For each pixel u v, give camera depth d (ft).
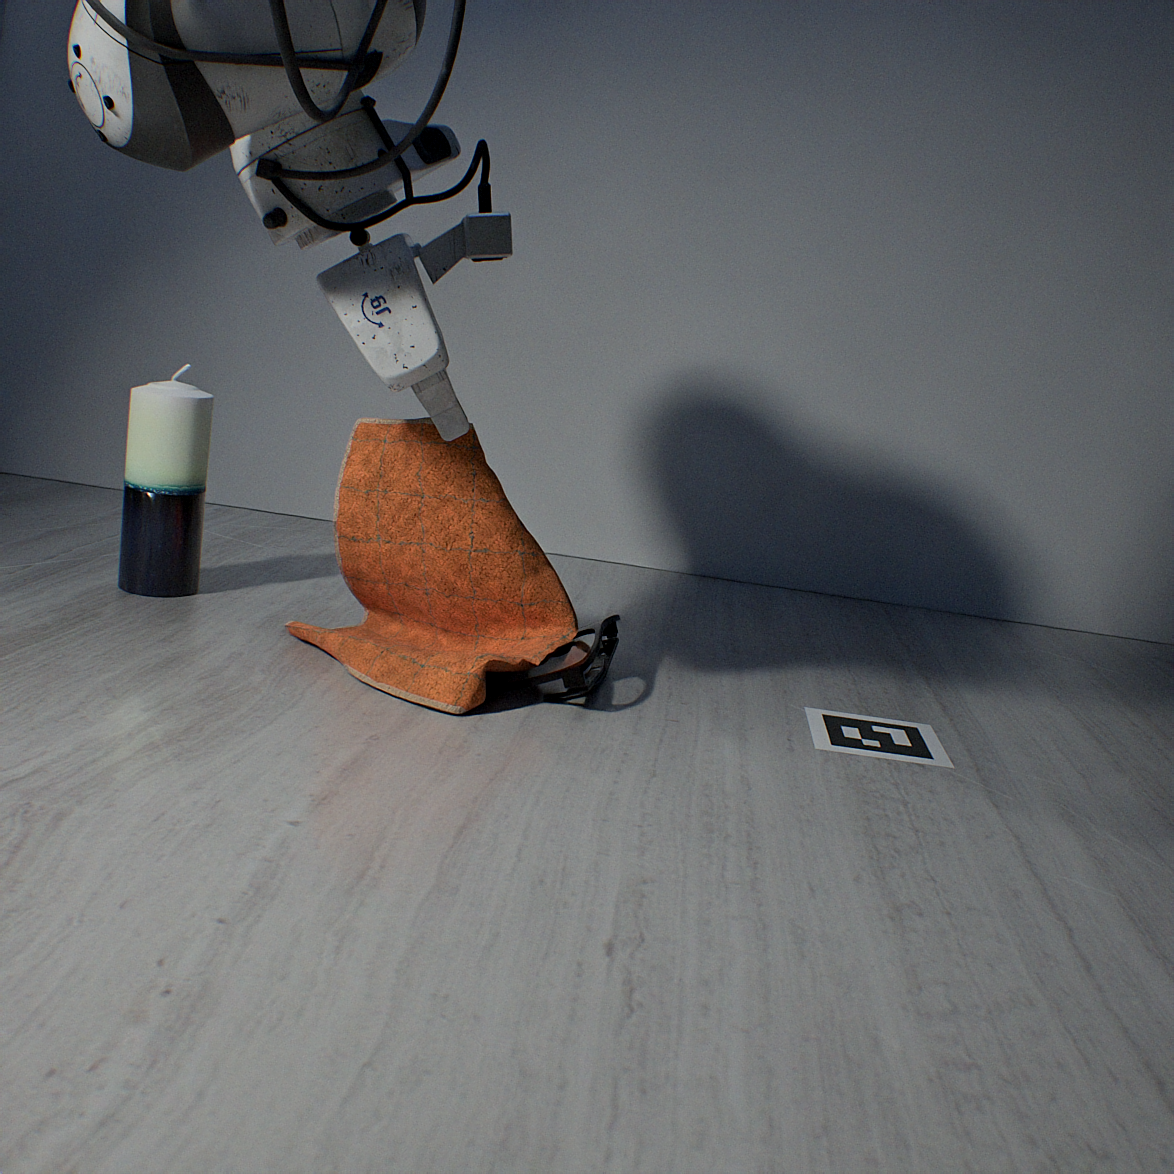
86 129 3.813
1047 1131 1.166
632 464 3.840
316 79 1.885
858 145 3.607
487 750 2.087
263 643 2.521
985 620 3.773
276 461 3.945
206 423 2.751
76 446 4.002
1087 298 3.618
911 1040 1.323
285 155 2.130
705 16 3.582
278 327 3.869
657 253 3.720
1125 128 3.517
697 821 1.896
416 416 3.877
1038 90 3.524
